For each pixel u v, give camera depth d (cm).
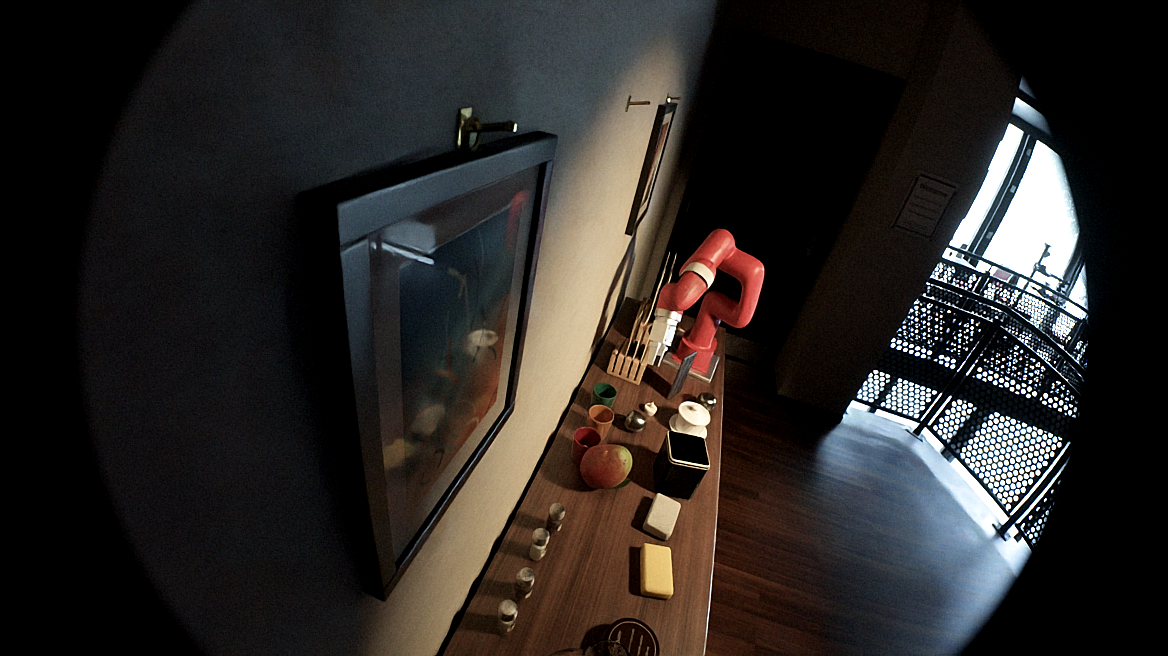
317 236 18.7
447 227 28.5
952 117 199.0
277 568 24.1
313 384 23.1
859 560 204.4
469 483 58.5
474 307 37.0
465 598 80.5
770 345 329.2
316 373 23.1
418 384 31.8
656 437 127.0
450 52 24.8
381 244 22.6
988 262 360.1
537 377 78.1
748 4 237.0
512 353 52.3
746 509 221.7
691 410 127.7
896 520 230.4
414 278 26.7
